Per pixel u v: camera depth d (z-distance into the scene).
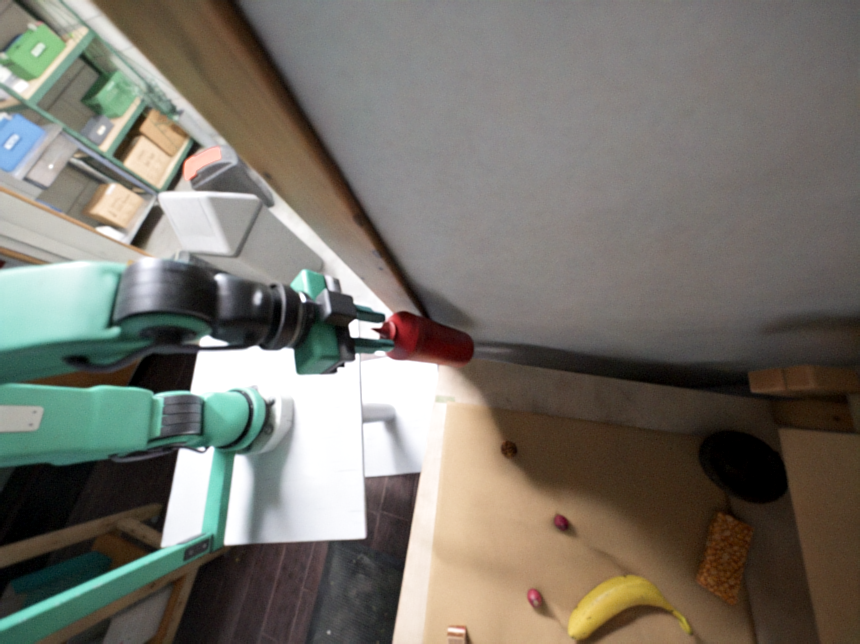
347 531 0.533
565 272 0.280
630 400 0.506
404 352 0.373
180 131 2.818
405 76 0.134
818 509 0.231
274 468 0.613
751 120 0.125
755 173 0.147
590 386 0.530
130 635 1.087
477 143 0.161
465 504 0.514
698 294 0.273
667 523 0.438
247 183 2.090
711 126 0.130
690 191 0.165
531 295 0.348
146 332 0.173
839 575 0.214
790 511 0.410
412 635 0.469
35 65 1.937
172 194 1.235
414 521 0.525
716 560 0.402
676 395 0.492
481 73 0.127
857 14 0.091
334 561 1.321
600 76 0.119
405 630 0.473
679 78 0.115
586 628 0.402
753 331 0.329
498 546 0.481
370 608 1.223
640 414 0.496
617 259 0.243
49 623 0.314
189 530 0.612
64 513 1.798
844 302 0.241
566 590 0.440
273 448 0.621
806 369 0.250
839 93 0.110
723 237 0.195
